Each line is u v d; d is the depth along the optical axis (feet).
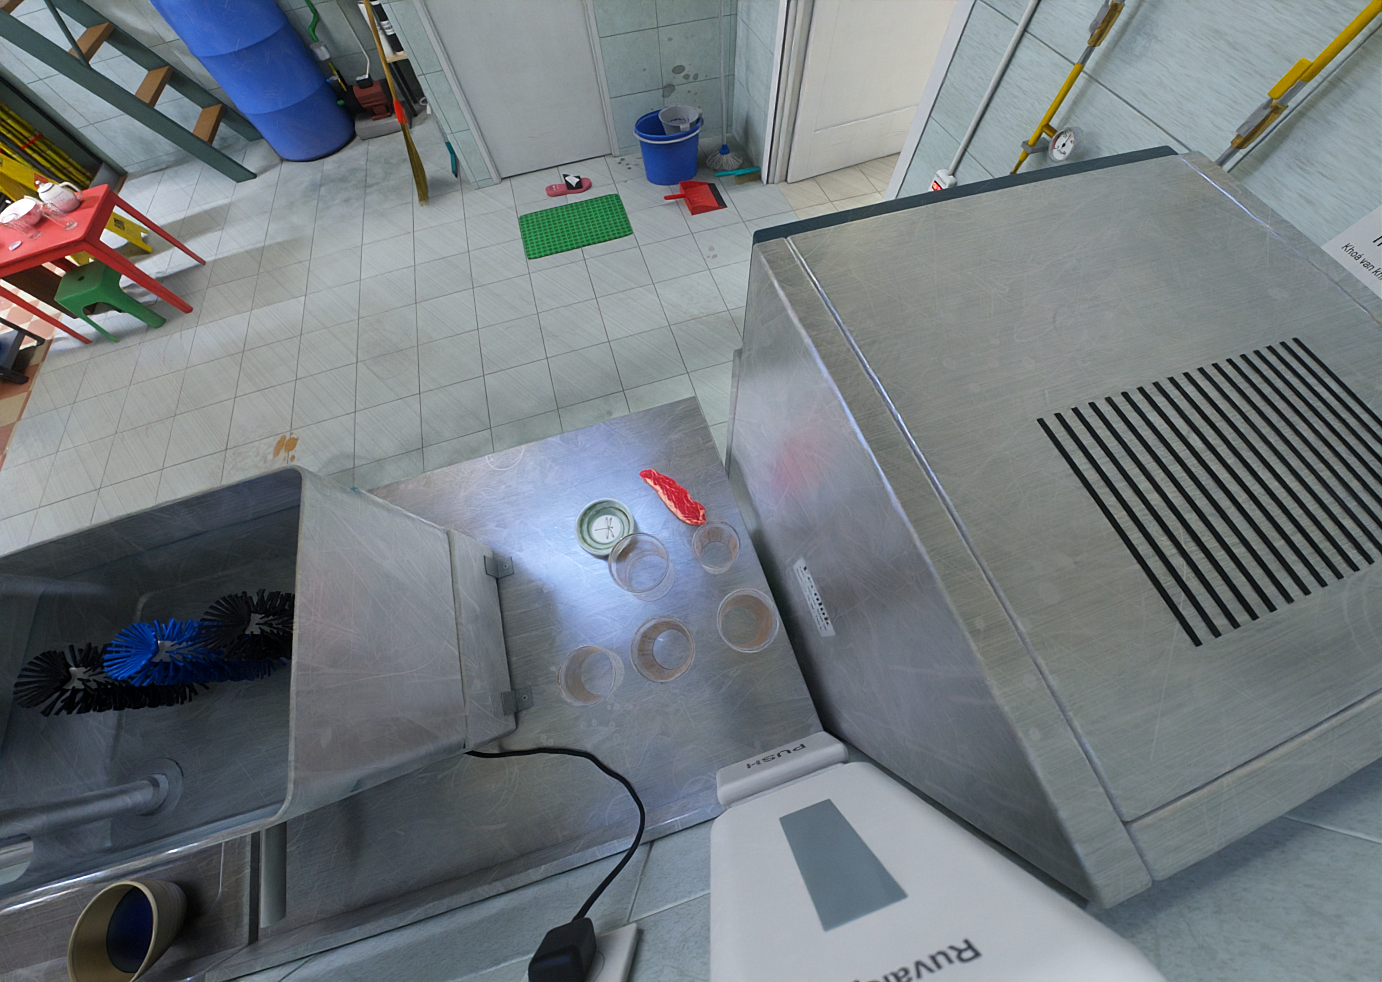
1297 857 0.566
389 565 1.315
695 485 2.226
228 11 6.261
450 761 1.755
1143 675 0.651
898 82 6.663
